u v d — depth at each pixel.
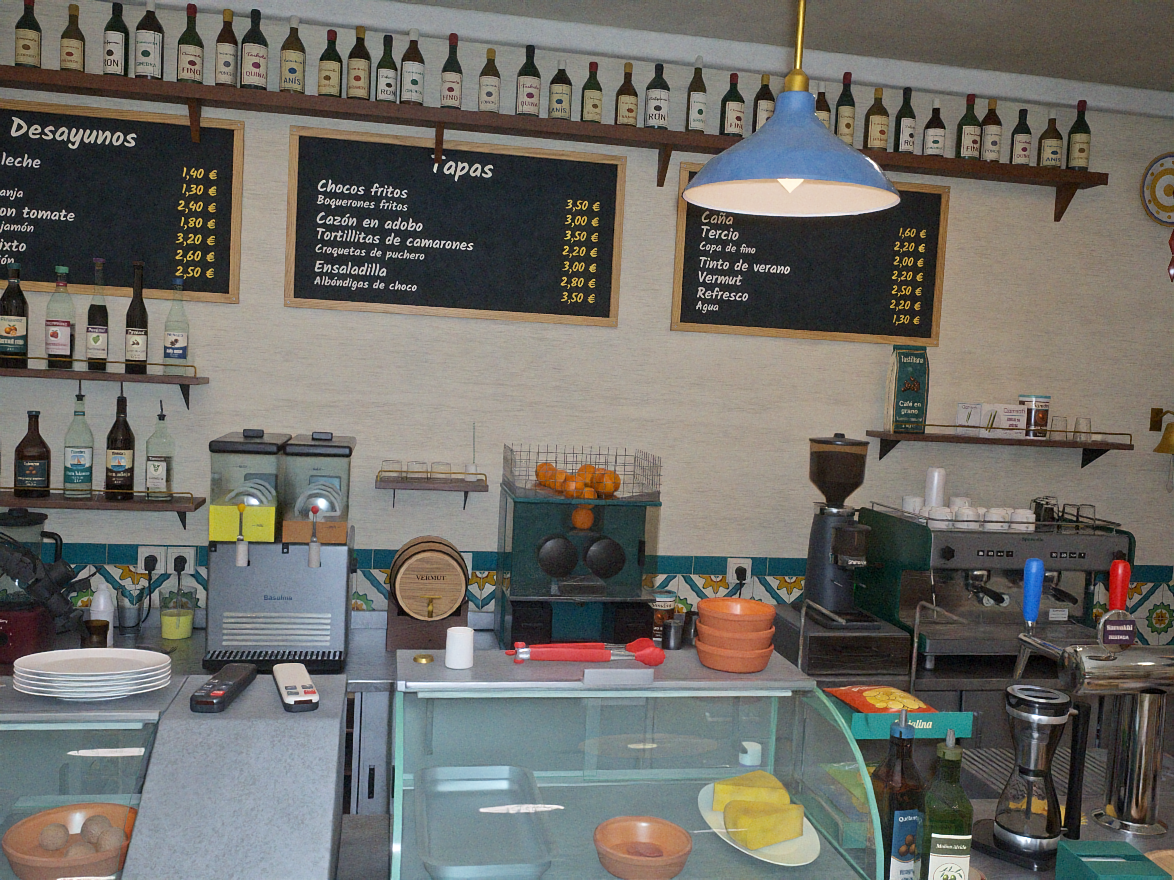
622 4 3.277
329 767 1.330
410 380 3.511
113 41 3.180
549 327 3.583
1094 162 3.908
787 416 3.763
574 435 3.627
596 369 3.623
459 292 3.509
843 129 3.617
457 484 3.365
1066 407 3.962
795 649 3.353
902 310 3.802
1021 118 3.764
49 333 3.169
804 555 3.814
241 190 3.352
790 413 3.764
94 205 3.284
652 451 3.681
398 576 3.171
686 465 3.708
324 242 3.418
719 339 3.695
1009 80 3.745
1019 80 3.752
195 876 1.189
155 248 3.326
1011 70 3.733
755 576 3.787
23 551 2.849
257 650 3.031
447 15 3.376
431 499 3.553
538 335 3.578
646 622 3.213
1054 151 3.755
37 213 3.256
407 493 3.537
